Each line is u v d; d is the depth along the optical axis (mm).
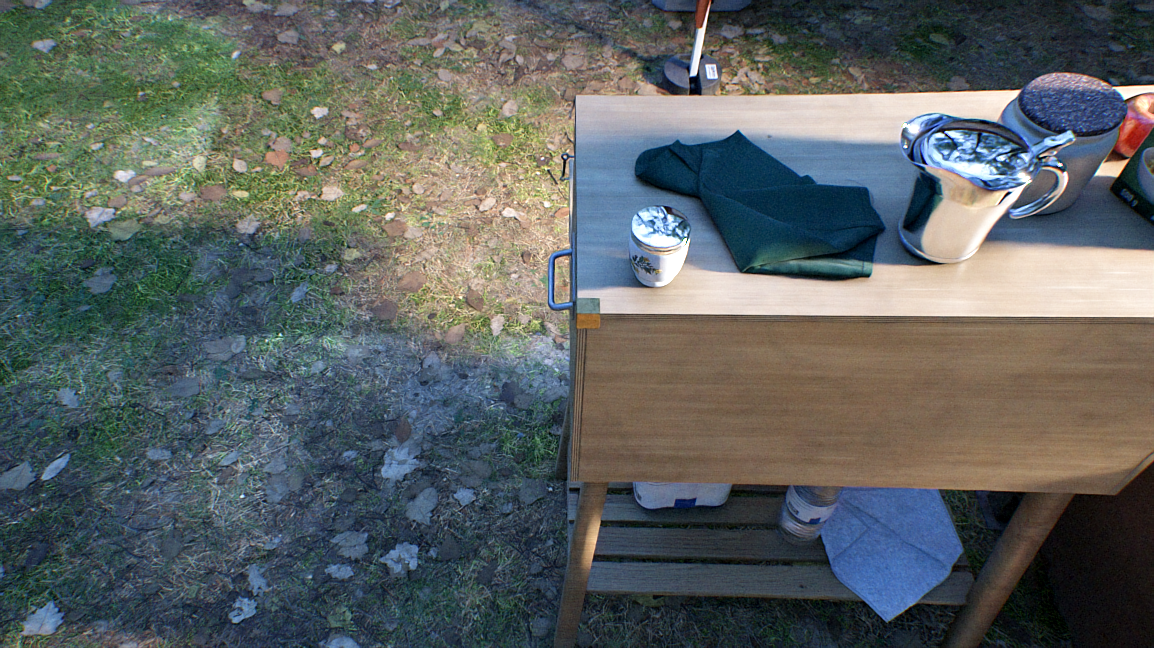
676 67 3113
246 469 2179
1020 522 1531
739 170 1186
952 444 1283
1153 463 1586
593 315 1057
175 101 3015
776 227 1091
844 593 1769
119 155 2849
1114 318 1063
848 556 1813
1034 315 1062
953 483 1371
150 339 2416
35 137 2884
